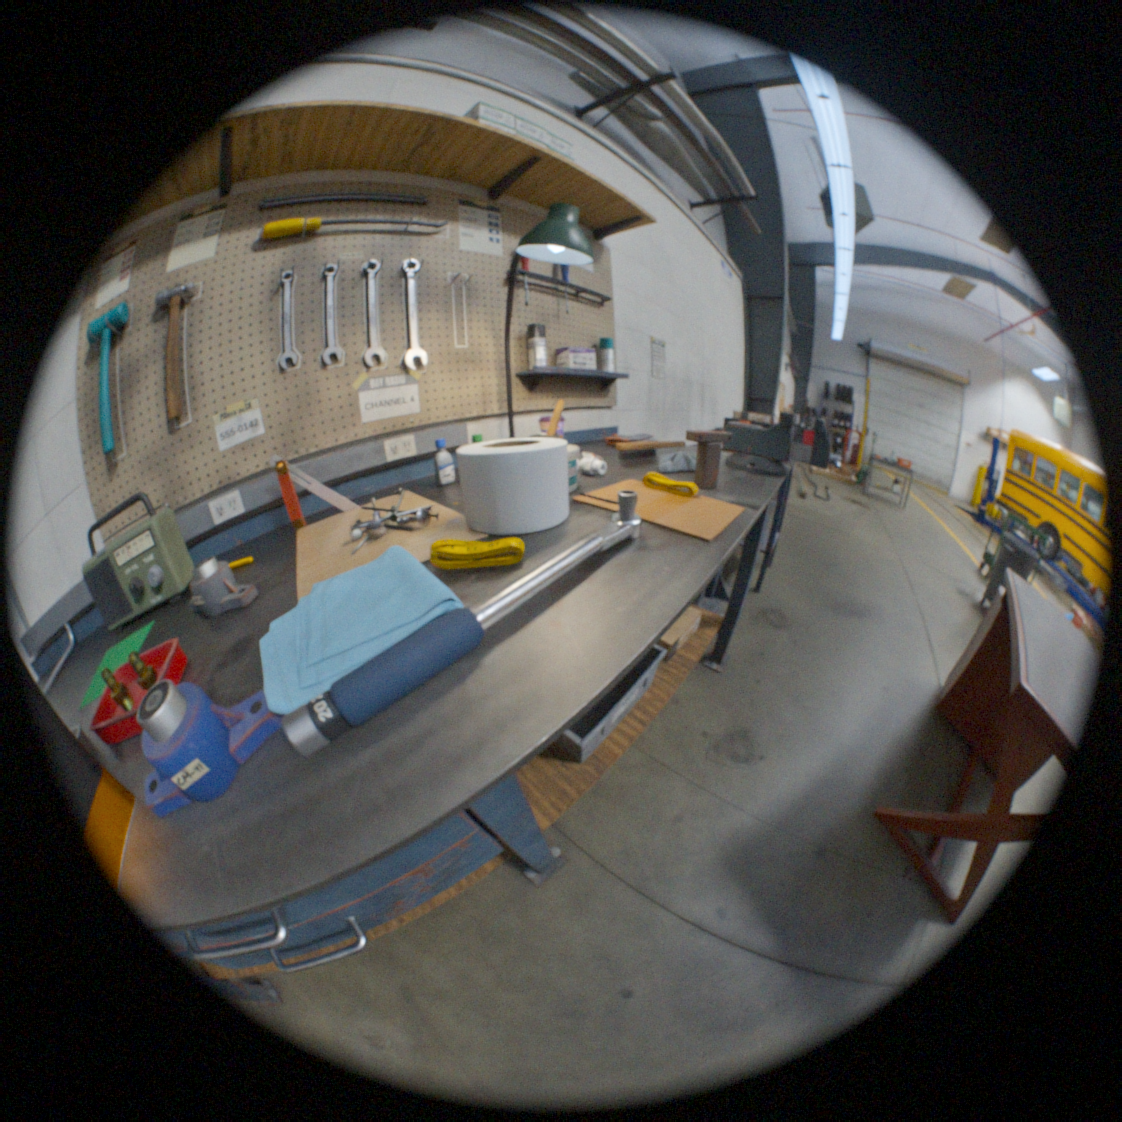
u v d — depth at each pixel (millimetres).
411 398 673
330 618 235
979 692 369
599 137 538
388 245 436
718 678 1183
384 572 304
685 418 1790
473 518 400
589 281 898
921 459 5757
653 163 929
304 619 235
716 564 307
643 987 226
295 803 95
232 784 87
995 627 343
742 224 1634
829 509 3055
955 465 4541
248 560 366
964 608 1061
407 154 254
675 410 1667
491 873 574
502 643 223
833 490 3906
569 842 669
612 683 191
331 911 103
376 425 636
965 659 528
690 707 1077
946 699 550
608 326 1050
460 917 434
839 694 946
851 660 1087
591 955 341
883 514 2957
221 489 409
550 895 517
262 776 102
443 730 156
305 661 188
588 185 506
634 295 1112
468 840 211
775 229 1439
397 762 134
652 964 290
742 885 445
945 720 546
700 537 359
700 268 1437
